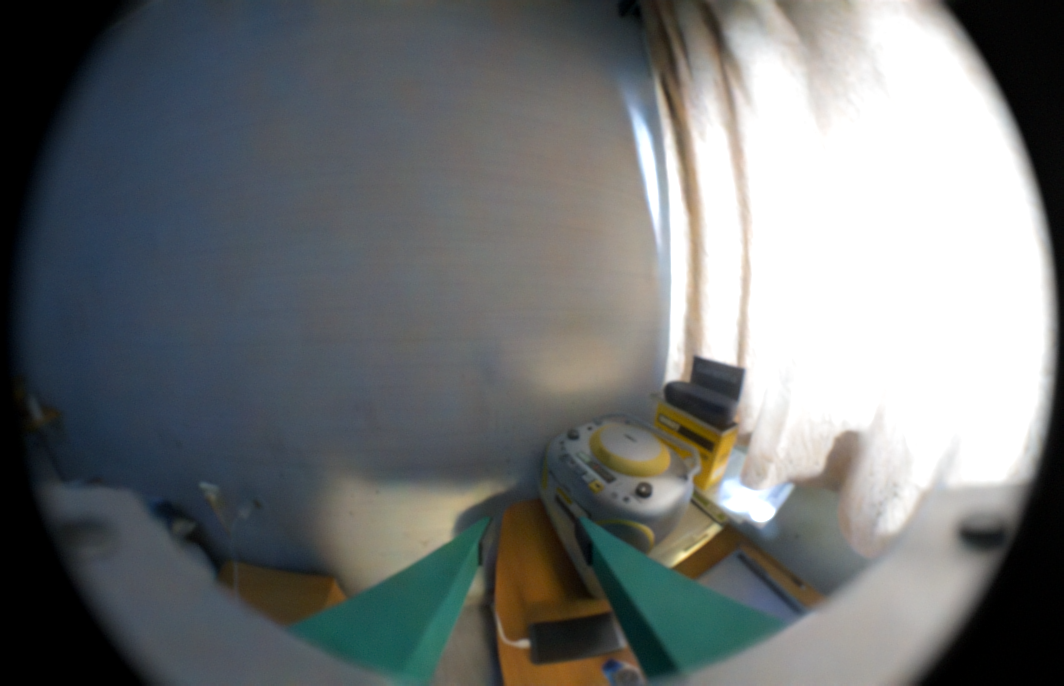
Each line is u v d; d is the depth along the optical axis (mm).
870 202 163
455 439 547
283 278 375
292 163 335
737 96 324
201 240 278
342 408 455
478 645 501
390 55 344
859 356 205
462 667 409
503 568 364
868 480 134
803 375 244
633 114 553
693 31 277
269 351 382
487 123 452
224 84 199
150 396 238
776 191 265
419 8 322
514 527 472
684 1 254
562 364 600
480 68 416
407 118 398
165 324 256
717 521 298
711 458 340
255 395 377
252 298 354
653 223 623
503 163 481
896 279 142
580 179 539
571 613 270
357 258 424
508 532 456
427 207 452
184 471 287
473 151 457
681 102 435
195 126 197
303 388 419
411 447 517
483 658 452
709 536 333
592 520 283
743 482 302
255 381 375
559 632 232
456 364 522
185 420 295
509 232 512
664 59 397
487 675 390
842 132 166
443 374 516
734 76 307
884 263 162
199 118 196
